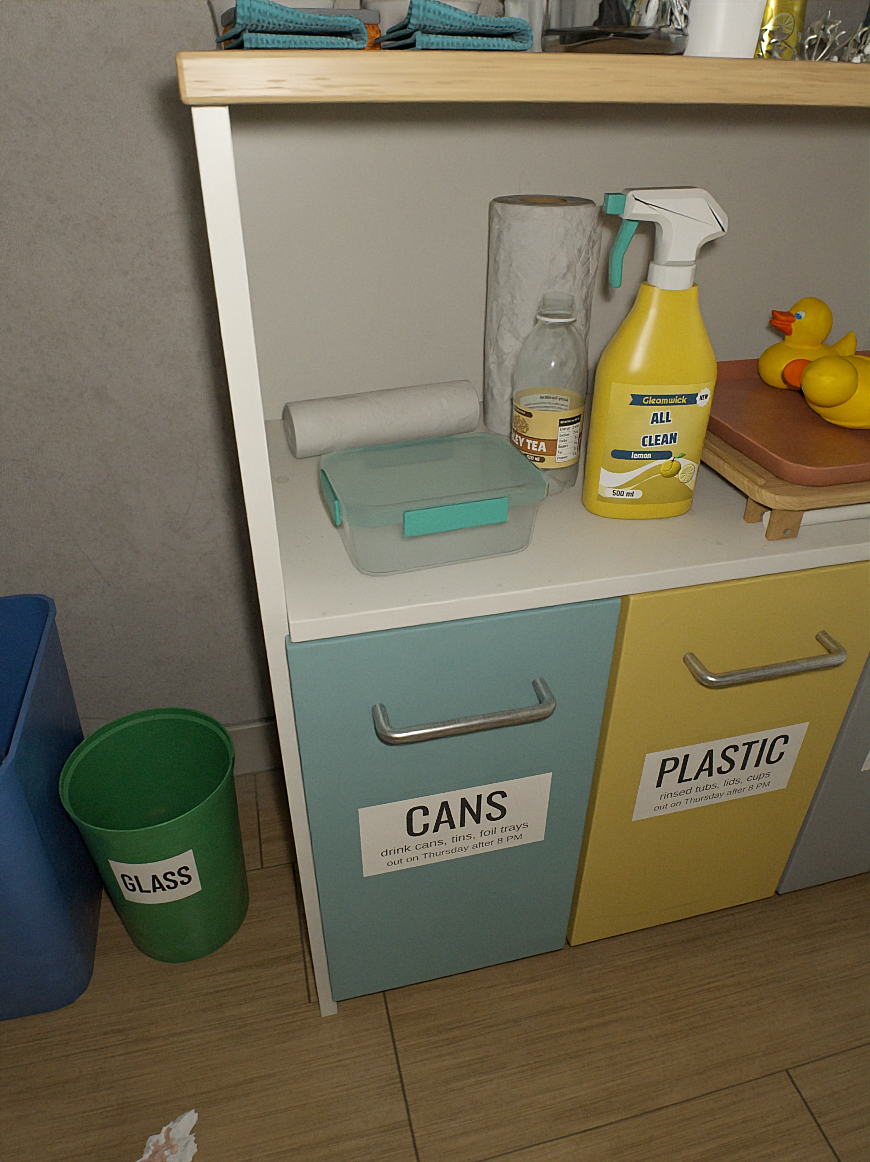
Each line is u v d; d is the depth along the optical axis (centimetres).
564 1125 73.6
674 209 53.1
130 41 65.6
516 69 37.8
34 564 88.8
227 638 100.5
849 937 90.1
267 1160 71.1
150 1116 74.1
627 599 59.4
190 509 89.9
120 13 64.4
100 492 86.2
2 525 85.5
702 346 58.0
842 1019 81.9
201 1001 84.0
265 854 100.5
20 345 76.3
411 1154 71.6
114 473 85.5
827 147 83.0
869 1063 78.0
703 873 82.1
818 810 81.1
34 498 84.8
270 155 71.1
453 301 82.4
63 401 80.1
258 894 95.4
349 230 76.2
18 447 81.5
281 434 80.8
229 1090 76.3
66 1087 76.2
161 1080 77.0
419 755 62.3
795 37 67.4
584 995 84.6
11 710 93.2
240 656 102.4
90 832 74.8
